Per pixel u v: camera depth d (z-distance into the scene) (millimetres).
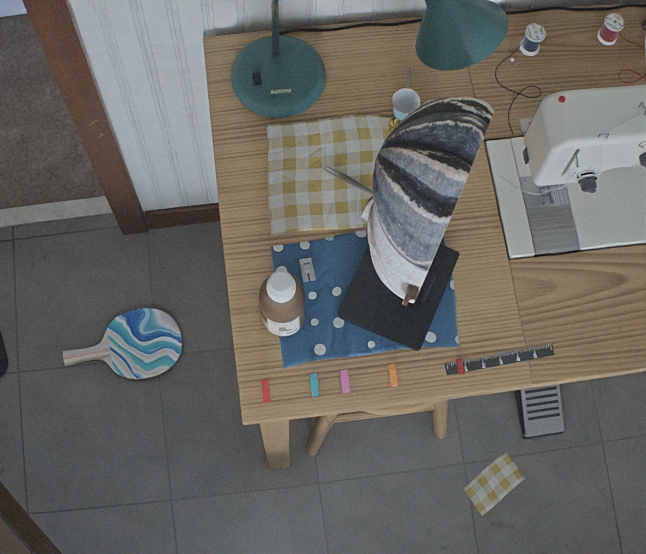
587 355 1312
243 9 1419
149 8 1381
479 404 2060
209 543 1958
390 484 2004
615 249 1360
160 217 2102
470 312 1327
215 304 2114
